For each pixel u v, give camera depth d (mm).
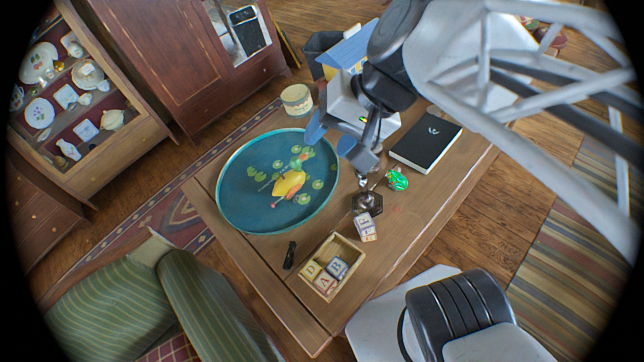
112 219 2067
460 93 202
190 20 1837
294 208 876
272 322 1391
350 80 338
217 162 1084
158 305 953
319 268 699
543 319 1128
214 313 823
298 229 833
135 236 885
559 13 118
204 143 2379
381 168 905
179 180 2160
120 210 2108
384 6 3271
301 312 687
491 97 207
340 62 1039
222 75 2212
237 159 1064
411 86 294
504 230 1424
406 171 878
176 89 2011
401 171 882
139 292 886
